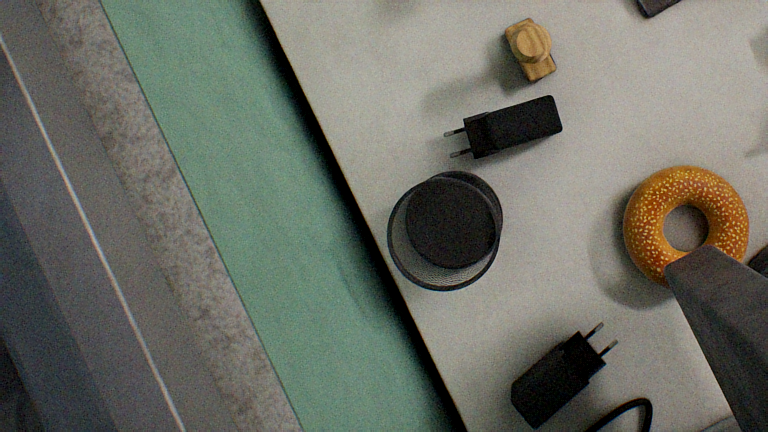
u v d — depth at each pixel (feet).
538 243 2.086
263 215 1.574
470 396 2.073
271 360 1.299
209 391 1.265
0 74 1.170
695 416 2.068
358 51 2.107
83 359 1.150
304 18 2.111
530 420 1.930
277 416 1.295
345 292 1.846
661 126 2.096
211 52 1.737
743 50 2.103
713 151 2.093
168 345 1.214
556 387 1.933
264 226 1.551
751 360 1.098
